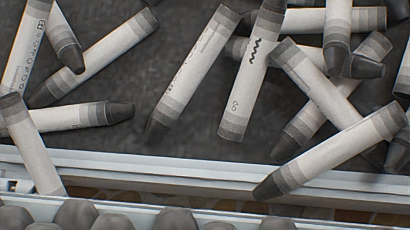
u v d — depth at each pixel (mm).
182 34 497
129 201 634
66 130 498
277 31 452
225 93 483
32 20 481
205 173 464
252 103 461
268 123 474
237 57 474
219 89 484
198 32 495
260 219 442
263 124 474
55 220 436
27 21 482
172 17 501
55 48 486
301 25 470
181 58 494
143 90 494
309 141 467
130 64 499
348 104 445
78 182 615
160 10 504
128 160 478
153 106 490
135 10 507
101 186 625
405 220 592
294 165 438
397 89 450
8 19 523
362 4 479
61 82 490
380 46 457
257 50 452
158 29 501
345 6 449
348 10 449
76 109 484
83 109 483
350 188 446
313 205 593
